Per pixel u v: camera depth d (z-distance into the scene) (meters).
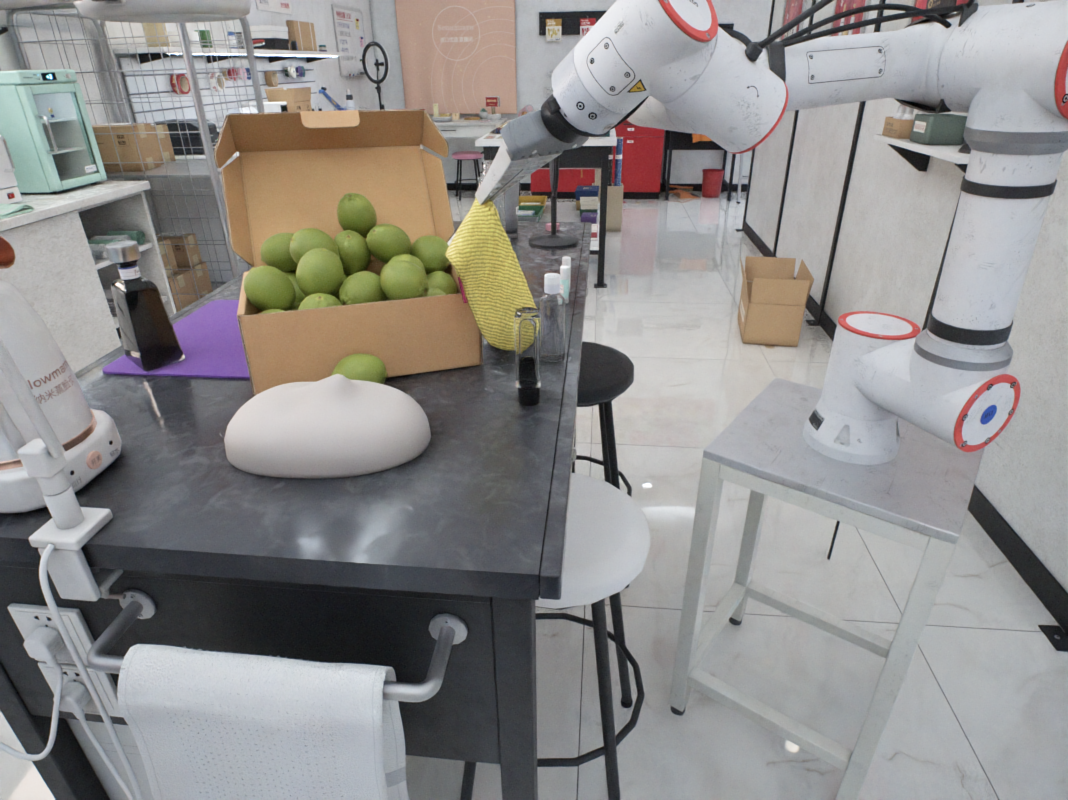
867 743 1.095
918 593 0.938
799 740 1.190
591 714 1.385
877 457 1.023
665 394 2.711
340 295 0.883
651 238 5.093
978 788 1.222
